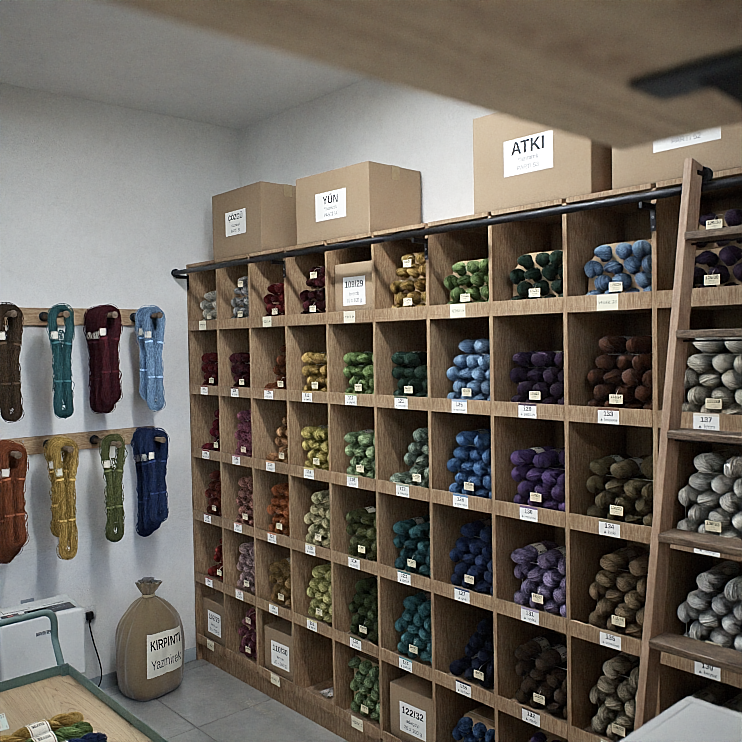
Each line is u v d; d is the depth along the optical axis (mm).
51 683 2362
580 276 2538
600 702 2552
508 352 2778
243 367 4023
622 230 2707
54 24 3009
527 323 2850
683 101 298
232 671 4140
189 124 4311
